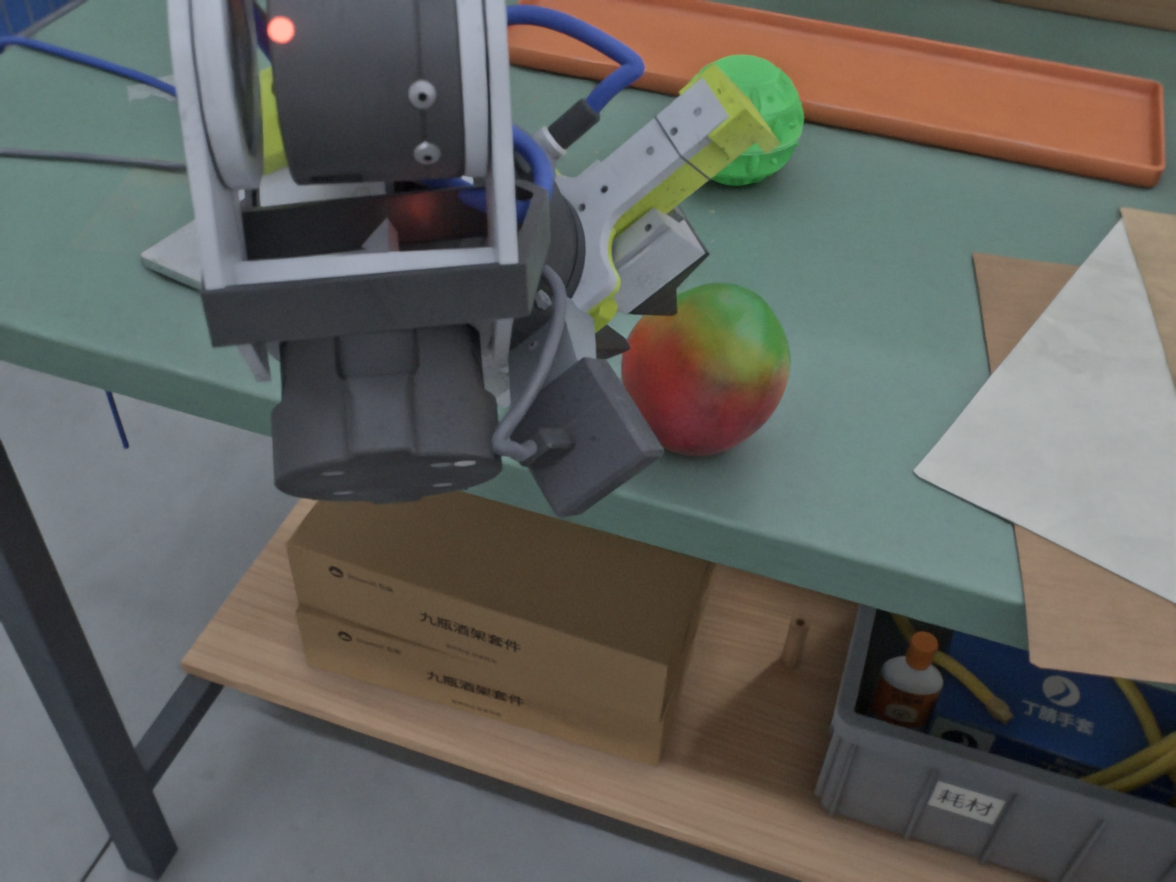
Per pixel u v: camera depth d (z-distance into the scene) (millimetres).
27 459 1654
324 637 1176
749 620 1283
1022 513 522
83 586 1492
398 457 295
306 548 1103
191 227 653
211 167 257
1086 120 790
